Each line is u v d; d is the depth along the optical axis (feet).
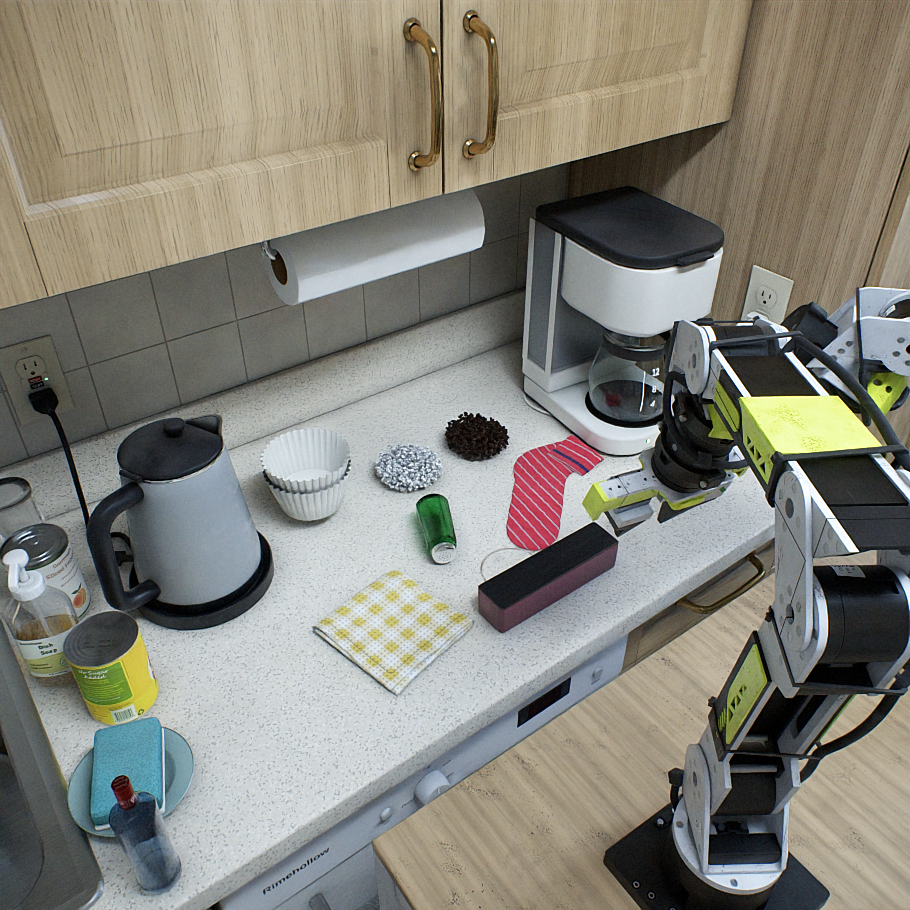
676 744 2.850
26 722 2.994
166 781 2.796
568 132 3.307
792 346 2.094
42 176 2.266
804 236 3.796
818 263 3.788
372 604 3.430
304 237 3.200
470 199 3.573
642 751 2.829
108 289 3.564
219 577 3.298
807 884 2.426
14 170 2.216
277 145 2.631
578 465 4.191
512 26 2.931
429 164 2.863
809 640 1.566
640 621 3.506
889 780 2.743
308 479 3.893
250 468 4.195
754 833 2.249
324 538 3.782
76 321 3.549
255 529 3.504
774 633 1.746
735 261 4.152
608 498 2.462
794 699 2.038
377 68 2.693
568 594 3.506
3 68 2.096
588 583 3.557
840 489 1.584
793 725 2.092
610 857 2.489
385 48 2.664
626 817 2.641
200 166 2.519
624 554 3.699
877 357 2.519
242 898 2.841
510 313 5.076
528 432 4.443
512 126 3.124
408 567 3.634
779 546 1.673
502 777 2.752
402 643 3.268
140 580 3.351
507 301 5.009
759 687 1.790
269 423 4.381
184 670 3.192
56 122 2.210
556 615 3.413
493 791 2.712
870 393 2.596
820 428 1.759
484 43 2.875
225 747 2.925
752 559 4.200
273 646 3.285
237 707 3.057
